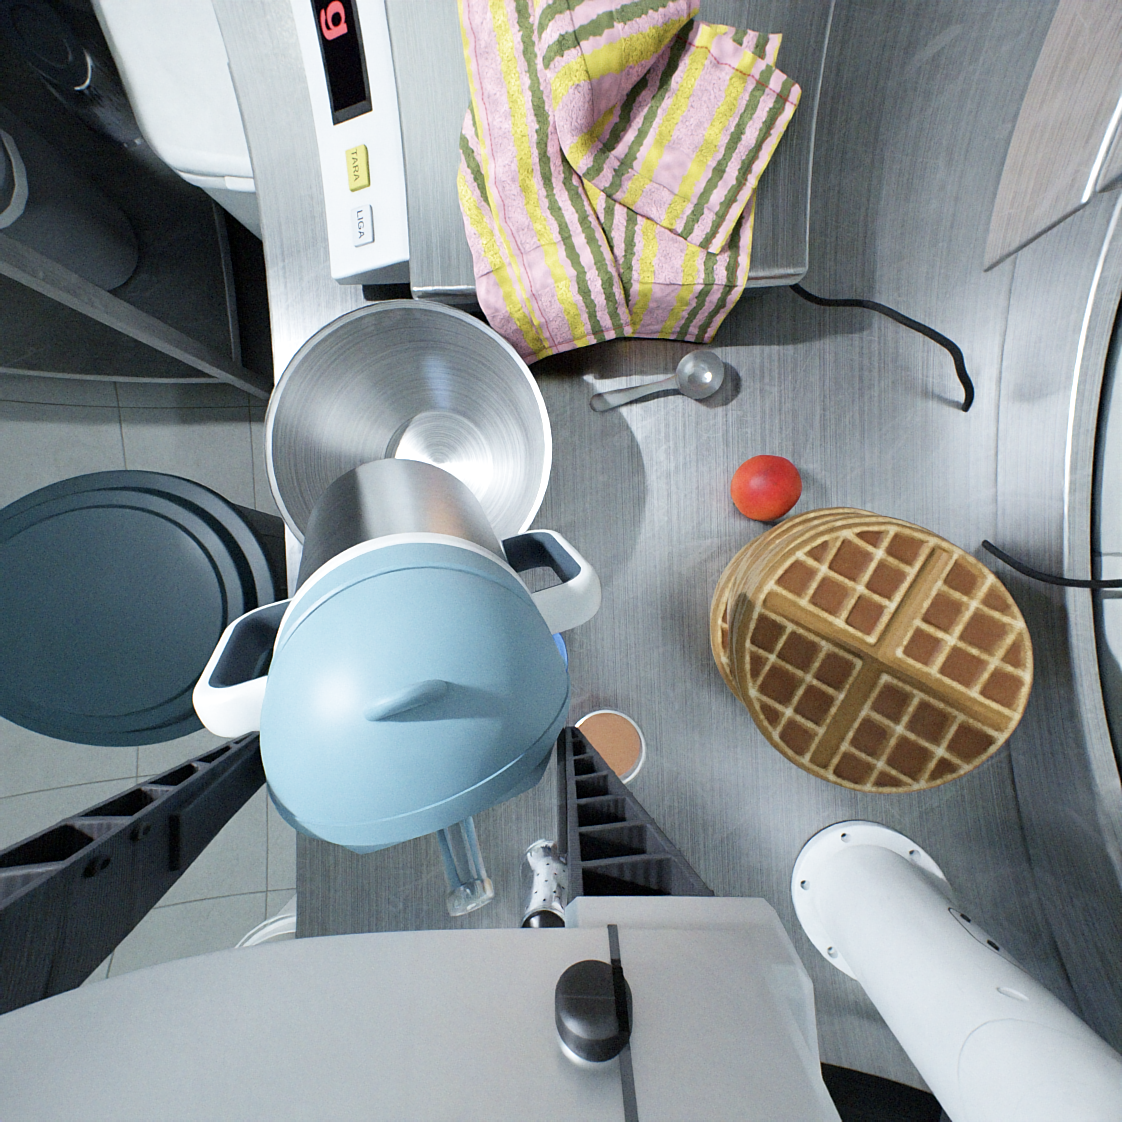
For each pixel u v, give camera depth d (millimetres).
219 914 1478
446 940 53
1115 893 470
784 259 431
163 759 1473
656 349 522
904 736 377
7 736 1480
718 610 489
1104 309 453
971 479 517
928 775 377
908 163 513
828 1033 532
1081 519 457
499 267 425
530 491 494
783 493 473
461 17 422
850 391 518
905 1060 531
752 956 51
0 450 1464
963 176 512
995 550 507
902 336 515
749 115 418
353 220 480
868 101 513
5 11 1168
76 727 987
